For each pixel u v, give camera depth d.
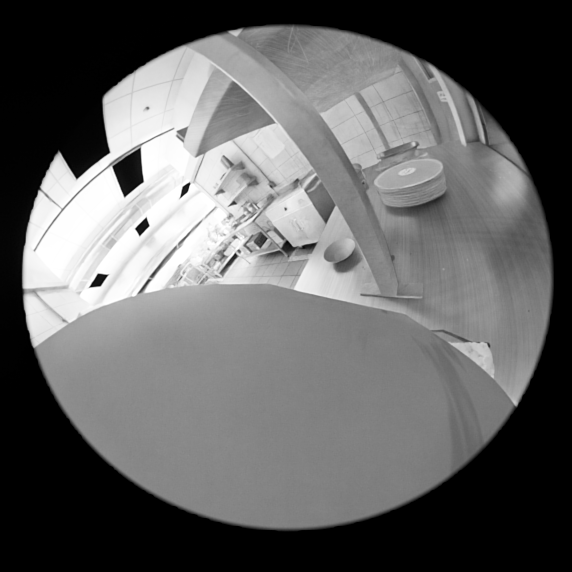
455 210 0.206
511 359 0.059
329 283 0.325
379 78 0.212
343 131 1.132
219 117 0.116
